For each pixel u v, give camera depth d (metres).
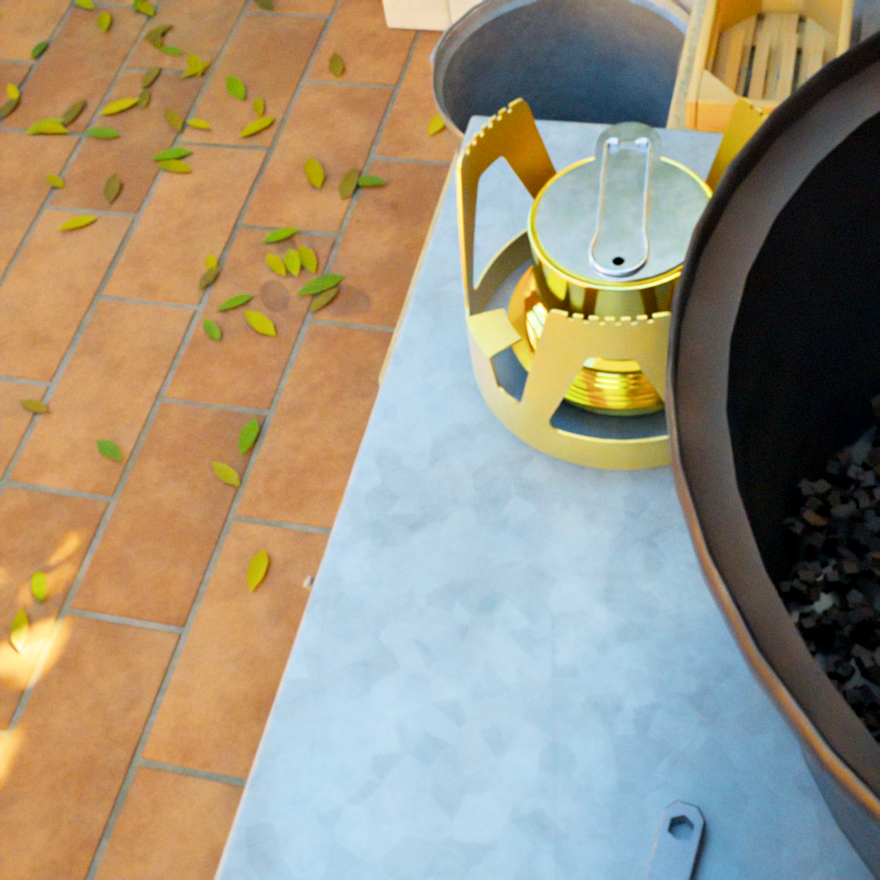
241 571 1.485
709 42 0.944
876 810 0.246
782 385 0.379
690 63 1.021
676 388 0.318
